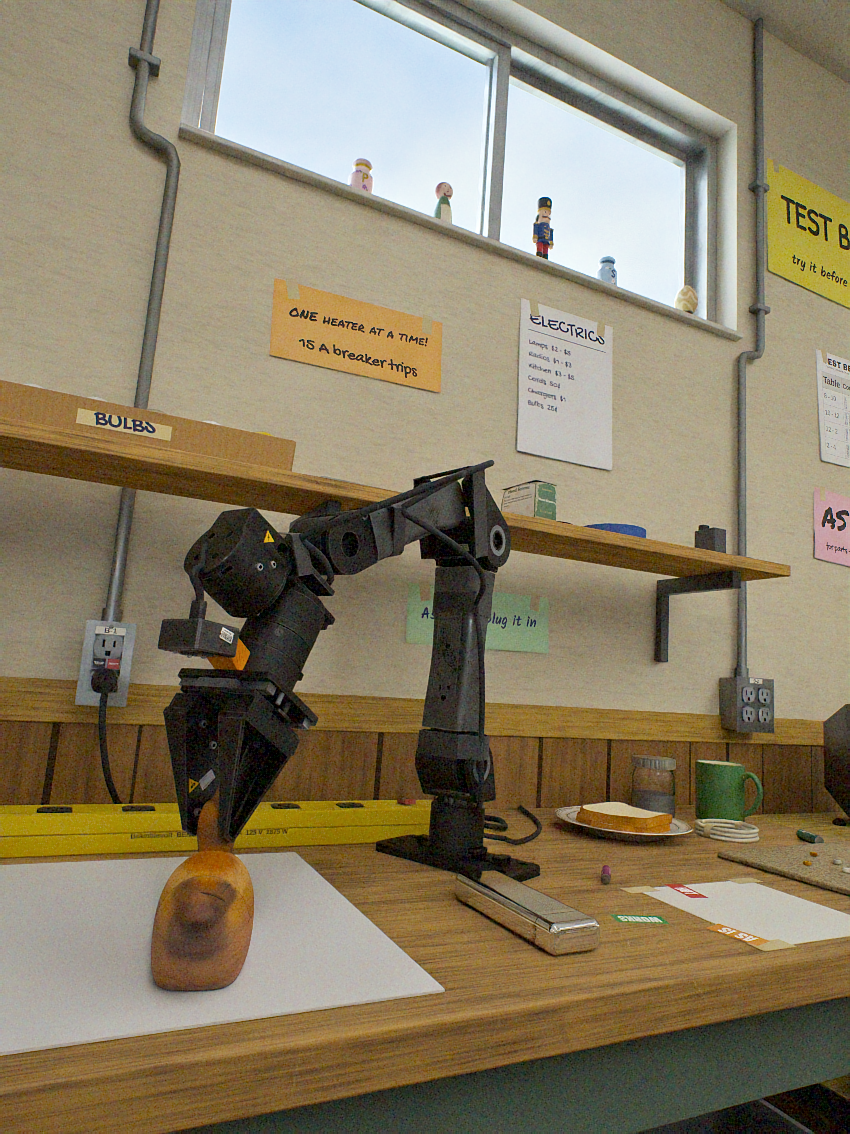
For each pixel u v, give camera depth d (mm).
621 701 1348
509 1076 509
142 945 525
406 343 1228
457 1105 489
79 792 935
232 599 573
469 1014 459
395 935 587
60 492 966
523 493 1087
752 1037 613
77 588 962
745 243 1658
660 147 1716
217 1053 392
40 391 784
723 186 1705
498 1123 501
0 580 924
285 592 615
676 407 1499
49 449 788
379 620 1150
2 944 510
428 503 767
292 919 601
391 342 1215
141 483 914
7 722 908
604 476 1392
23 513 944
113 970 480
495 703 1222
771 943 628
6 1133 346
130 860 742
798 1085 630
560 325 1384
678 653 1425
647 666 1386
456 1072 450
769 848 994
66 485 971
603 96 1600
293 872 739
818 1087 1167
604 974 536
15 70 1001
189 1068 384
